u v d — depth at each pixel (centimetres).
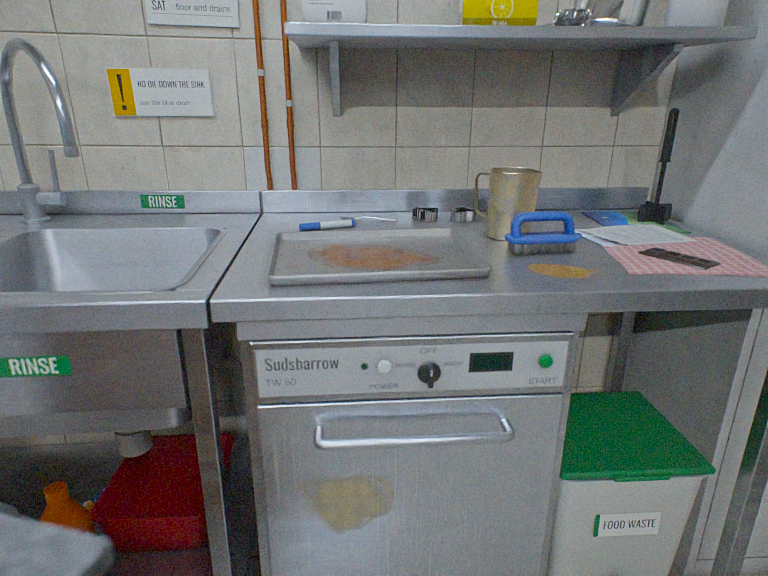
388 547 106.6
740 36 106.5
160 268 129.6
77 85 131.3
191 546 124.8
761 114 112.9
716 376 127.7
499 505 105.3
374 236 119.9
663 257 106.6
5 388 88.0
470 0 104.7
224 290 89.0
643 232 125.5
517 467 102.4
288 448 96.6
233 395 164.4
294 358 90.4
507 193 115.6
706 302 92.3
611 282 94.1
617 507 119.2
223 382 162.5
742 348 119.5
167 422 98.4
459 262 103.4
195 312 85.3
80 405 90.2
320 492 100.6
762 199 112.9
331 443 91.4
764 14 112.1
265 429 94.8
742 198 118.4
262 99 132.5
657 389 151.5
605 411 135.8
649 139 147.5
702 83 130.7
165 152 138.2
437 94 138.7
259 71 130.1
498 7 105.0
